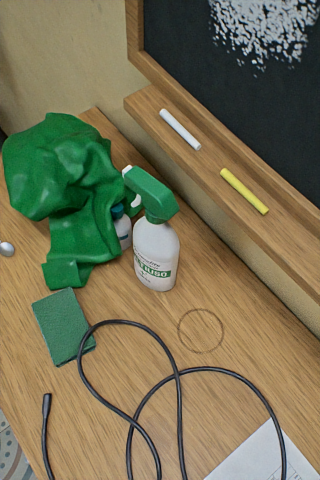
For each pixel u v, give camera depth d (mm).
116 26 715
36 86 1238
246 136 561
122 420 644
